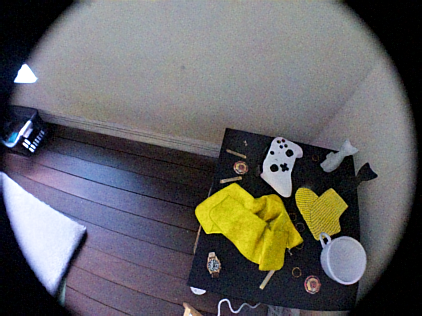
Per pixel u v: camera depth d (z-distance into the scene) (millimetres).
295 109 806
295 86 703
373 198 461
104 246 1069
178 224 1142
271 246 369
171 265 1031
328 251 331
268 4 477
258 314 910
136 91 950
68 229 1058
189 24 586
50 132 1473
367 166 367
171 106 995
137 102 1032
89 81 953
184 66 748
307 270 368
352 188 409
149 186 1257
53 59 842
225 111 930
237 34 582
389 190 407
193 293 963
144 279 991
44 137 1435
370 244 425
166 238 1102
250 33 568
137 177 1288
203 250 389
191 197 1224
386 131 454
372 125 520
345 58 547
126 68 821
